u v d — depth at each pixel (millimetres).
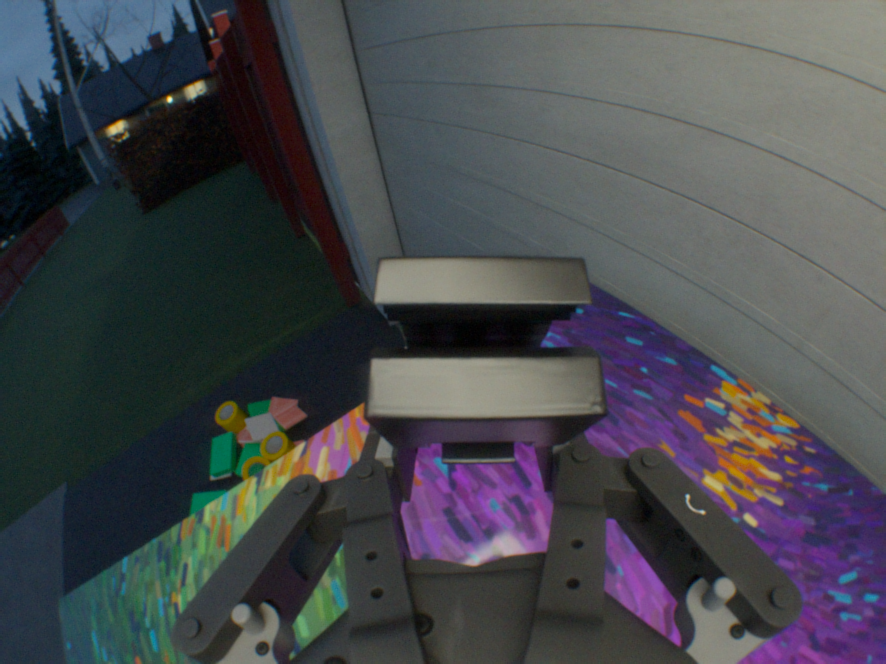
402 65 829
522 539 314
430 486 367
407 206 1312
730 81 294
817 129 235
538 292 52
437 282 53
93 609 244
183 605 271
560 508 69
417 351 52
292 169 1363
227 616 52
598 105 481
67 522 1105
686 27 292
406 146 1071
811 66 200
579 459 86
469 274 54
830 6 139
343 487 94
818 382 365
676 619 53
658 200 492
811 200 285
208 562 312
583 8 384
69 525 1094
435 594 60
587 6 377
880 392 271
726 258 437
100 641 215
